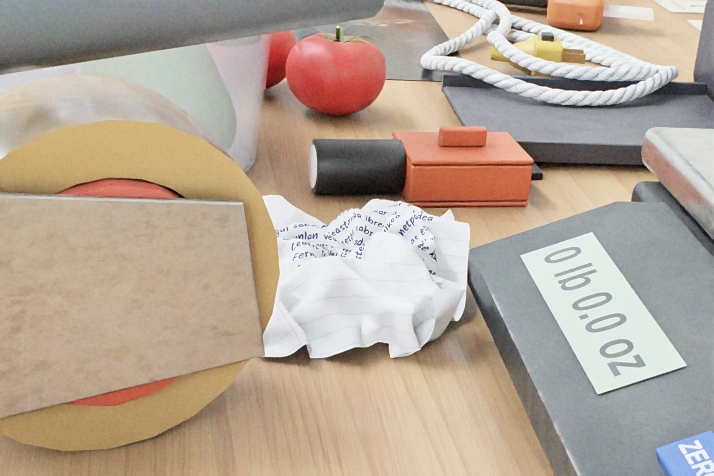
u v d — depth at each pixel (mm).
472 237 616
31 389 400
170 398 430
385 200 610
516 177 649
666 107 805
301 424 451
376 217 580
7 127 392
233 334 422
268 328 493
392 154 645
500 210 650
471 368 497
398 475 426
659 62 941
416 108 797
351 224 577
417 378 487
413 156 640
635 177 710
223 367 434
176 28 393
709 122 782
